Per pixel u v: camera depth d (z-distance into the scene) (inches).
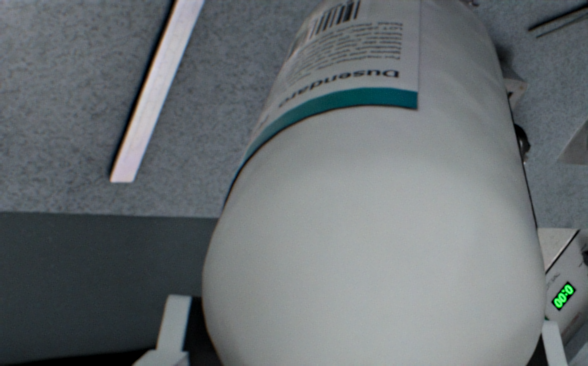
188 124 20.54
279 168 5.41
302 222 5.06
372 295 4.85
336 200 5.10
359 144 5.44
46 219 62.03
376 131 5.63
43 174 18.62
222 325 5.34
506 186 6.01
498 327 5.39
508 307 5.51
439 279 5.07
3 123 16.99
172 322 6.25
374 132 5.62
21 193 18.56
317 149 5.45
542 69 29.64
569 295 61.21
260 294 5.01
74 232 64.89
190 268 77.83
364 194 5.13
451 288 5.10
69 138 18.41
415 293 4.94
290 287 4.92
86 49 17.11
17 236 61.25
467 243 5.29
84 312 72.22
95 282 70.51
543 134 33.15
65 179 19.15
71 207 19.87
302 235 5.02
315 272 4.91
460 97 6.74
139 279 74.08
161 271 75.34
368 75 6.47
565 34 28.99
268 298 4.97
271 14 19.81
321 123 5.82
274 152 5.71
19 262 63.16
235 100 21.02
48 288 67.22
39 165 18.37
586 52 30.79
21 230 61.12
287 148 5.65
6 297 64.74
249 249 5.15
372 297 4.84
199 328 6.30
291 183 5.22
